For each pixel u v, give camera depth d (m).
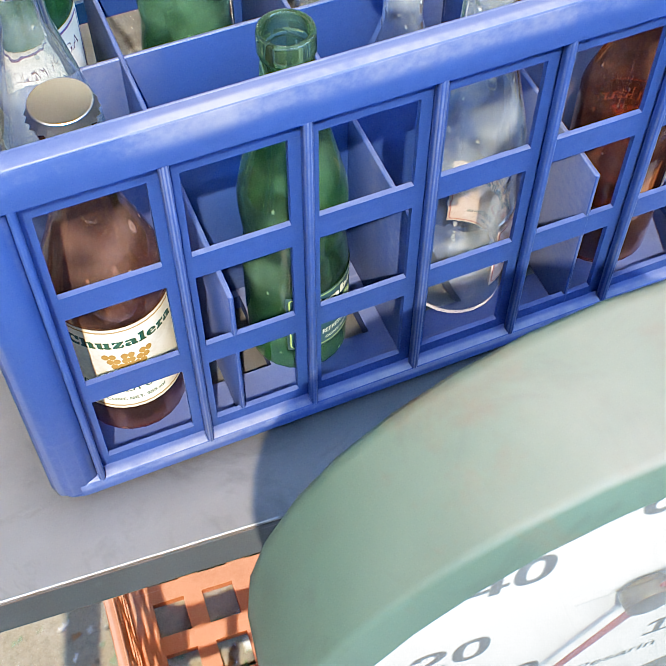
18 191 0.451
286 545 0.403
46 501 0.662
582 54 0.682
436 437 0.363
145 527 0.654
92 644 1.477
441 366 0.698
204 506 0.661
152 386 0.640
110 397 0.639
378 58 0.474
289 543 0.401
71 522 0.655
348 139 0.658
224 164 0.635
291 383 0.692
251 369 0.711
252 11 0.768
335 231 0.565
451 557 0.344
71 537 0.650
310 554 0.389
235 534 0.659
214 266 0.549
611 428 0.339
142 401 0.646
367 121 0.654
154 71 0.684
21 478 0.670
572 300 0.714
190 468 0.674
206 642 1.467
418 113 0.524
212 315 0.648
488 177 0.581
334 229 0.564
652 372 0.345
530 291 0.730
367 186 0.653
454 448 0.357
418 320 0.647
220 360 0.679
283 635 0.401
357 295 0.617
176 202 0.504
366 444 0.380
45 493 0.665
